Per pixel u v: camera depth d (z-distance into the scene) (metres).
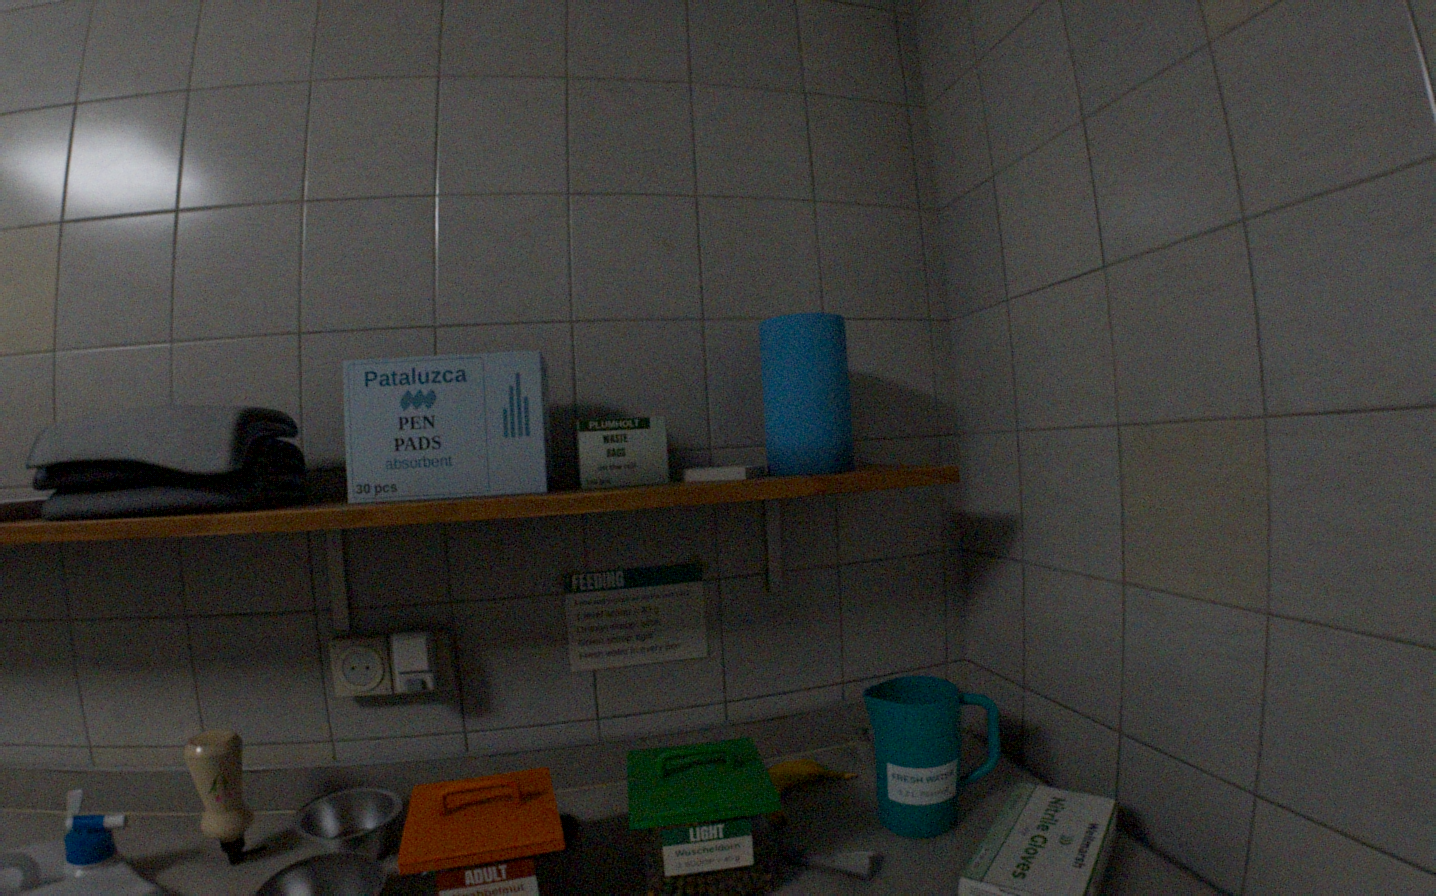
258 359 0.839
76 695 0.752
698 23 1.007
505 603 0.917
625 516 0.963
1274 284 0.536
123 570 0.780
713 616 0.991
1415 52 0.372
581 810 0.852
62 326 0.761
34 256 0.748
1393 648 0.432
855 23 1.078
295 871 0.604
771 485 0.756
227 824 0.655
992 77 0.920
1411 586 0.420
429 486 0.736
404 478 0.731
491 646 0.911
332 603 0.848
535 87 0.941
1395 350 0.429
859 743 0.972
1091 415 0.796
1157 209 0.664
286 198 0.850
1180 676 0.661
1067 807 0.657
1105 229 0.745
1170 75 0.617
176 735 0.790
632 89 0.978
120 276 0.786
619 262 0.969
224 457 0.619
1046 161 0.832
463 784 0.623
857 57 1.076
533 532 0.930
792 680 1.020
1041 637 0.904
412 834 0.575
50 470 0.582
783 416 0.851
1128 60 0.669
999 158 0.930
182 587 0.803
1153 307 0.686
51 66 0.748
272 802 0.805
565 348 0.947
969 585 1.085
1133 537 0.734
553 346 0.943
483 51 0.922
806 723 1.003
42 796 0.711
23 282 0.744
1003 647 0.993
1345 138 0.446
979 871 0.569
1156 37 0.624
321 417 0.860
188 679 0.799
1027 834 0.619
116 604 0.775
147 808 0.755
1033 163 0.858
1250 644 0.575
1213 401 0.617
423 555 0.891
